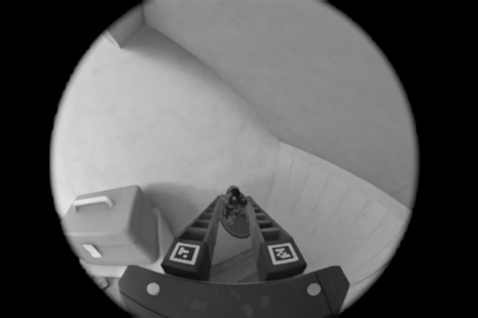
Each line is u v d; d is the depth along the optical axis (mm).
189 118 360
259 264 59
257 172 599
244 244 887
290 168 571
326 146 310
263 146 552
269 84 247
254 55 182
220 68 292
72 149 169
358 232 264
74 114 143
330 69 110
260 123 495
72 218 101
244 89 341
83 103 154
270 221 87
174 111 329
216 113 395
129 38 149
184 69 287
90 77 136
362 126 142
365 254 210
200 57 276
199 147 414
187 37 196
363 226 249
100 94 183
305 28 76
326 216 408
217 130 421
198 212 523
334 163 354
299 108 257
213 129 413
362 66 65
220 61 257
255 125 488
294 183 561
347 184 322
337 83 121
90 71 126
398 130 71
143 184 358
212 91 357
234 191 130
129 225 161
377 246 173
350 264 259
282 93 249
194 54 270
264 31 115
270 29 106
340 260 311
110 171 279
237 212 138
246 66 229
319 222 441
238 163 521
